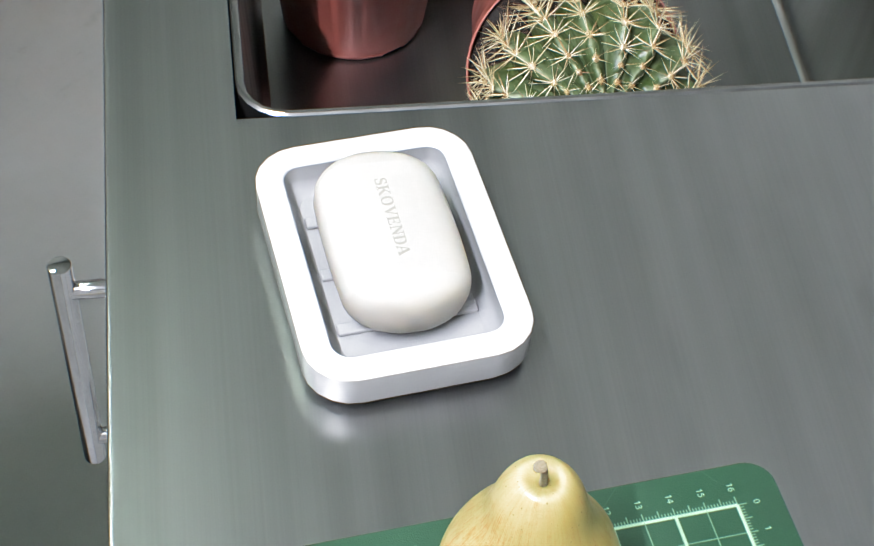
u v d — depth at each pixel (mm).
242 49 850
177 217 766
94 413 927
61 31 2068
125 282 741
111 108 805
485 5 982
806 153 808
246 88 844
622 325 739
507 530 573
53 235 1870
